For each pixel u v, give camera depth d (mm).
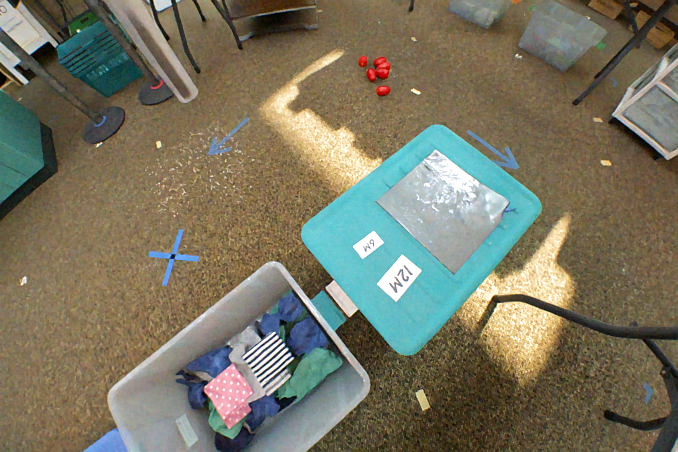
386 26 1475
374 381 734
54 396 743
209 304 859
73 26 1699
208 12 1726
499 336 757
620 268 804
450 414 682
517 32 1409
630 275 790
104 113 1288
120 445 497
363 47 1392
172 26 1689
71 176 1157
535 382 693
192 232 978
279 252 922
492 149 1048
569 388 673
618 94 1164
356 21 1516
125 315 858
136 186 1093
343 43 1420
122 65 1325
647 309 734
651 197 906
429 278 531
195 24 1663
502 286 819
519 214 575
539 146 1043
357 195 623
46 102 1474
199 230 979
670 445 139
